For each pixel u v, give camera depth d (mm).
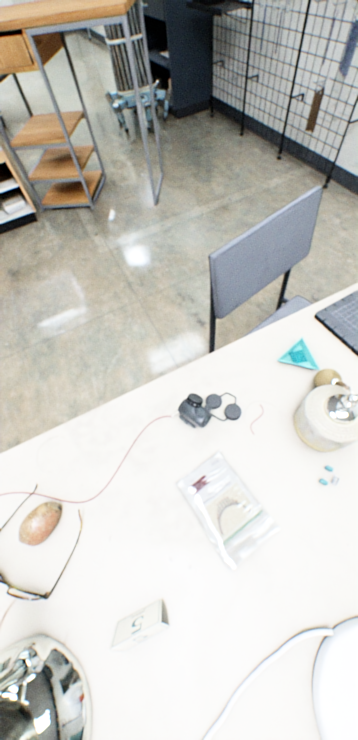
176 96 2828
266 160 2390
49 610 392
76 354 1543
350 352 551
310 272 1682
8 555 432
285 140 2377
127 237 2034
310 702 326
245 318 1555
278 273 811
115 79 2690
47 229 2186
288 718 321
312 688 331
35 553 429
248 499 433
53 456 503
